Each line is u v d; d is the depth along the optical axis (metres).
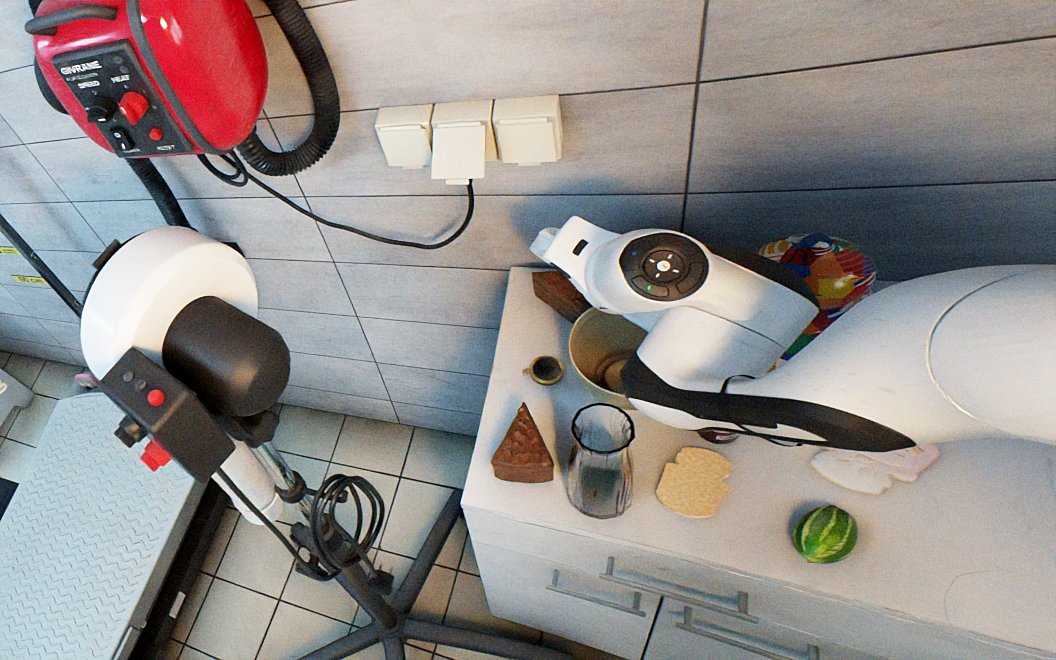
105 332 0.737
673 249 0.559
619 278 0.593
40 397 2.700
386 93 0.958
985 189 0.642
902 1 0.557
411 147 0.953
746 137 0.708
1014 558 0.593
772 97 0.662
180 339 0.715
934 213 0.680
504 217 1.017
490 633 1.342
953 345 0.353
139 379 0.678
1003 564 0.595
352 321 1.498
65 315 2.315
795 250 0.661
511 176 0.946
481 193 1.006
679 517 0.745
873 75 0.607
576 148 0.844
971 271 0.373
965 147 0.621
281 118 1.116
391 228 1.188
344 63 0.956
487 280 1.155
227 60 0.871
